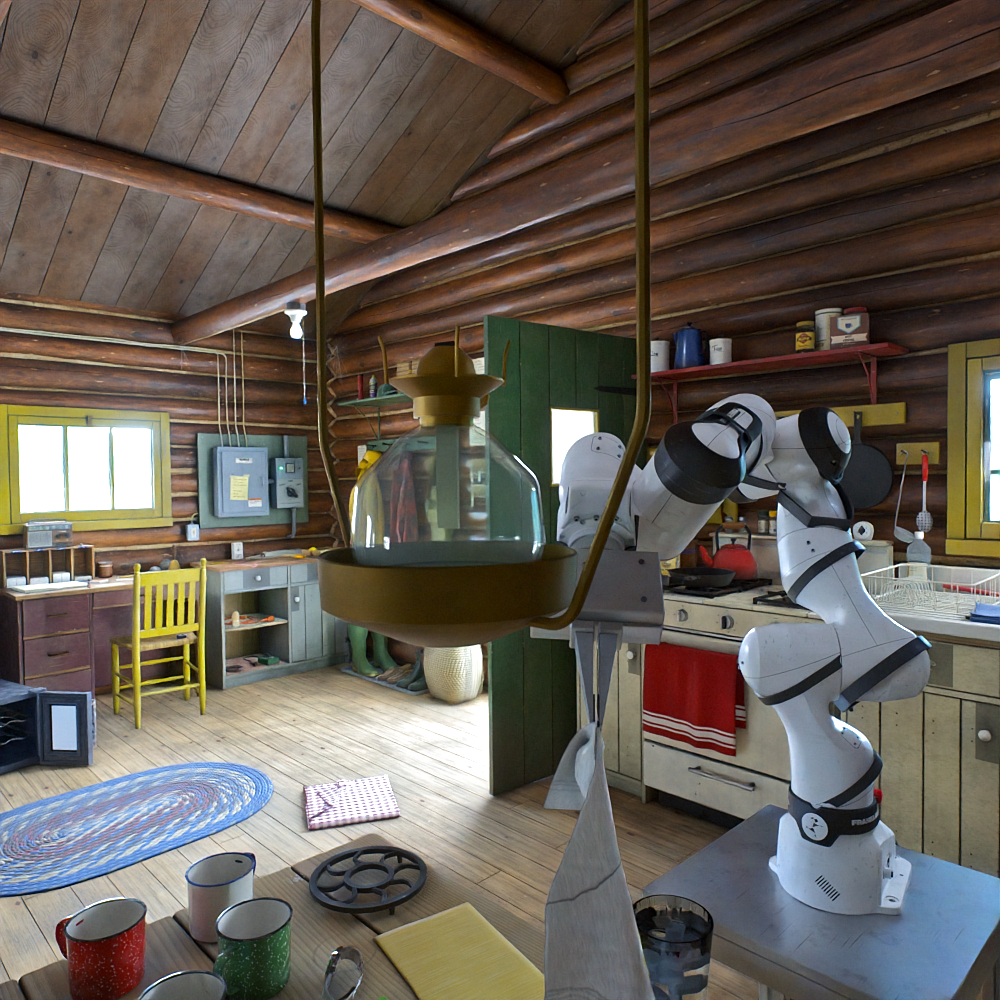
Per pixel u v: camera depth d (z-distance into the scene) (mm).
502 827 2901
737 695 2704
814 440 1109
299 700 4586
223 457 5161
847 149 3051
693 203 3585
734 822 2854
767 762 2650
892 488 2948
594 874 638
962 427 2743
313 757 3649
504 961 947
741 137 2087
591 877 638
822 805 1045
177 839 2819
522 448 3236
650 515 859
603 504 775
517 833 2851
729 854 1189
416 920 1044
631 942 641
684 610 2888
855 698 1024
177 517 5117
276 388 5580
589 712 656
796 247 3244
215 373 5293
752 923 1007
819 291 3151
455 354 433
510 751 3218
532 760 3300
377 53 3670
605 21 3886
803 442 1117
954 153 2764
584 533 797
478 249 4636
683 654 2802
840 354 2911
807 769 1059
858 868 1031
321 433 576
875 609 1069
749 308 3367
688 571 3129
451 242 2988
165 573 4126
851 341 2881
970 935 975
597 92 3940
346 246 4949
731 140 2108
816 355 2943
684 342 3416
